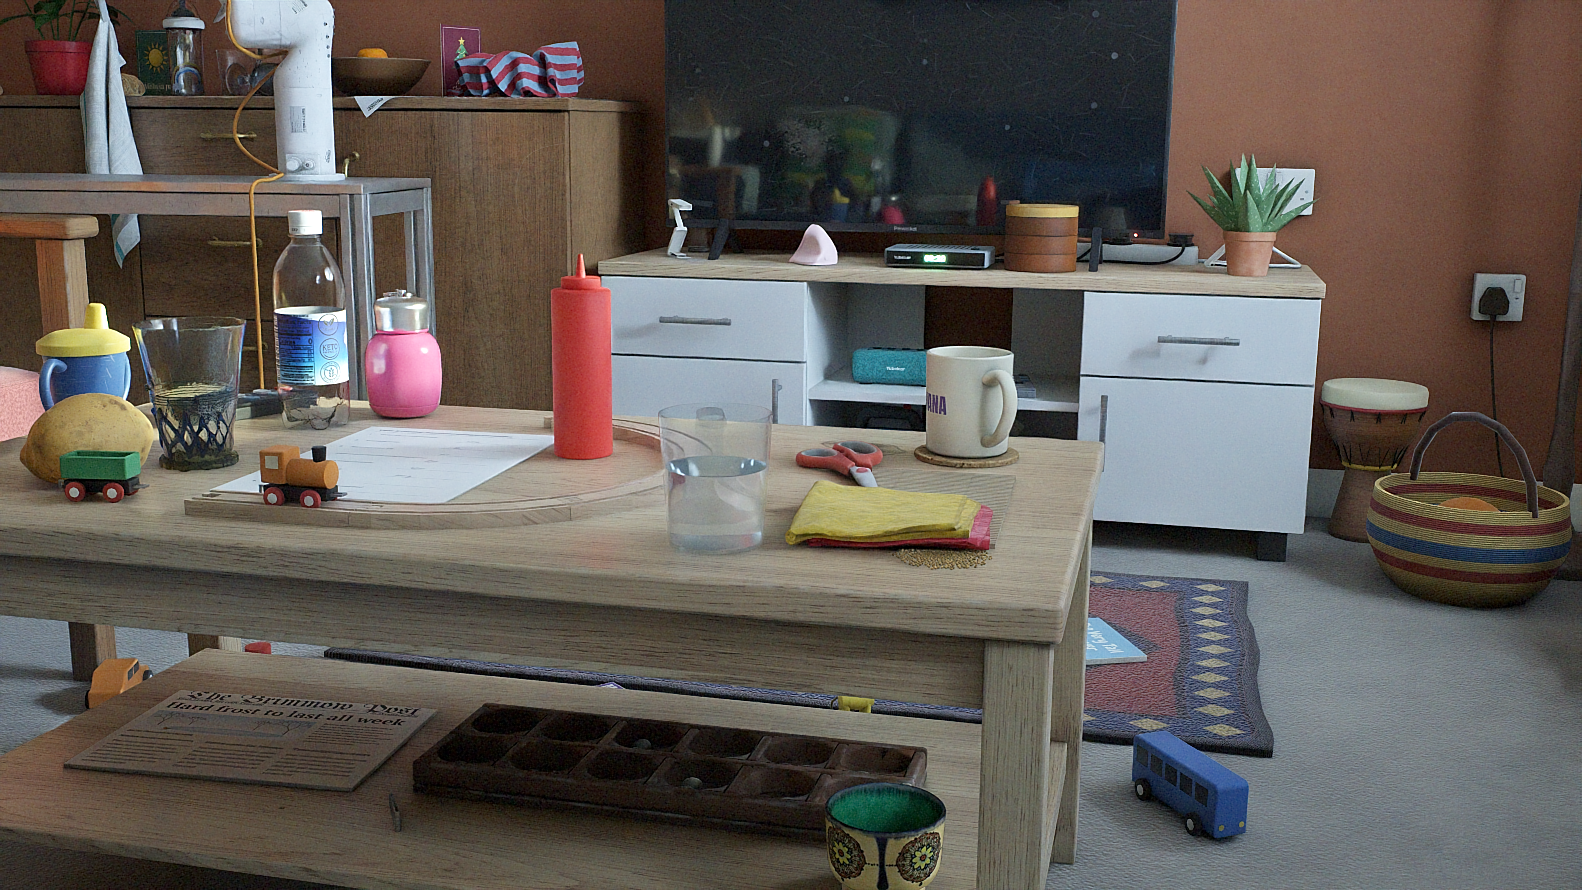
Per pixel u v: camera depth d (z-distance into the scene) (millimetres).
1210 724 1975
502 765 1405
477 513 1203
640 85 3275
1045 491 1349
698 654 1112
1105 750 1914
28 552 1209
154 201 2552
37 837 1335
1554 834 1696
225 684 1688
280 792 1416
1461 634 2375
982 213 2928
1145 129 2829
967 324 3205
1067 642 1569
